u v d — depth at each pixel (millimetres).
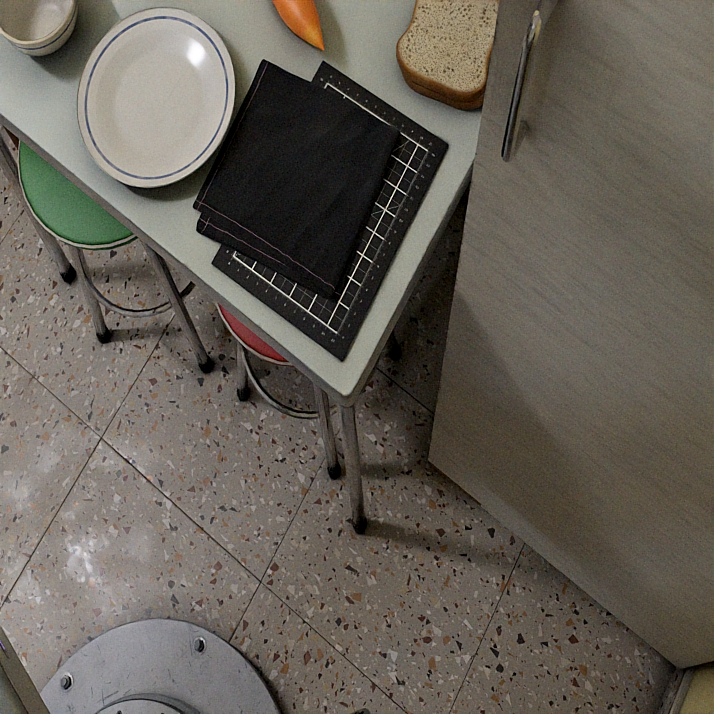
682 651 1366
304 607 1553
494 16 977
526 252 803
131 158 951
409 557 1574
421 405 1653
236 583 1568
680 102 546
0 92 994
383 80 988
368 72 991
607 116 600
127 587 1570
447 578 1563
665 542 1088
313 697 1511
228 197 944
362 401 1658
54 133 977
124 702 1380
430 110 975
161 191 954
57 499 1617
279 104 975
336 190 941
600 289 765
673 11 500
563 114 629
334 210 935
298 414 1438
